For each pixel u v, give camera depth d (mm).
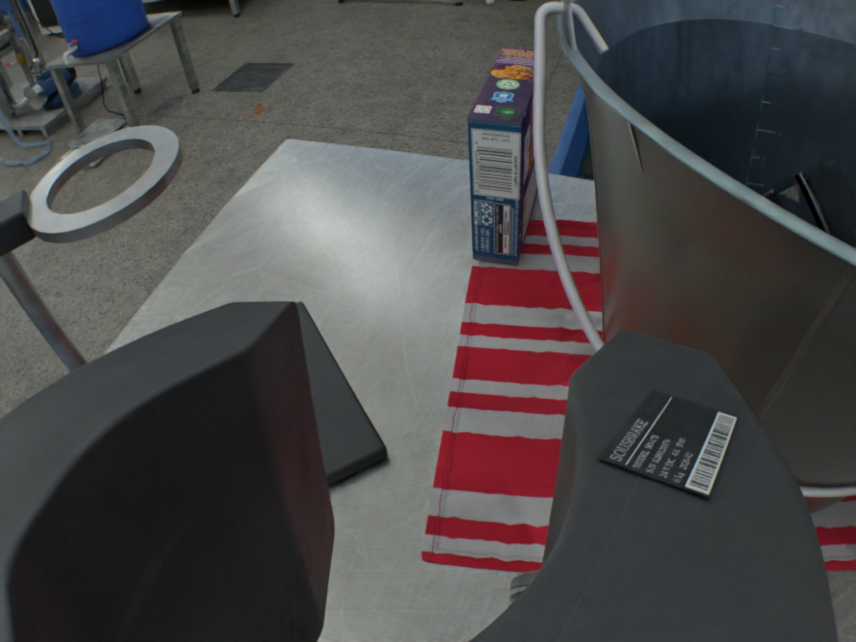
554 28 2731
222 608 79
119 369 69
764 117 368
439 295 459
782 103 357
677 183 179
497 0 3060
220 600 78
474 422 381
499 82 418
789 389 198
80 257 1820
